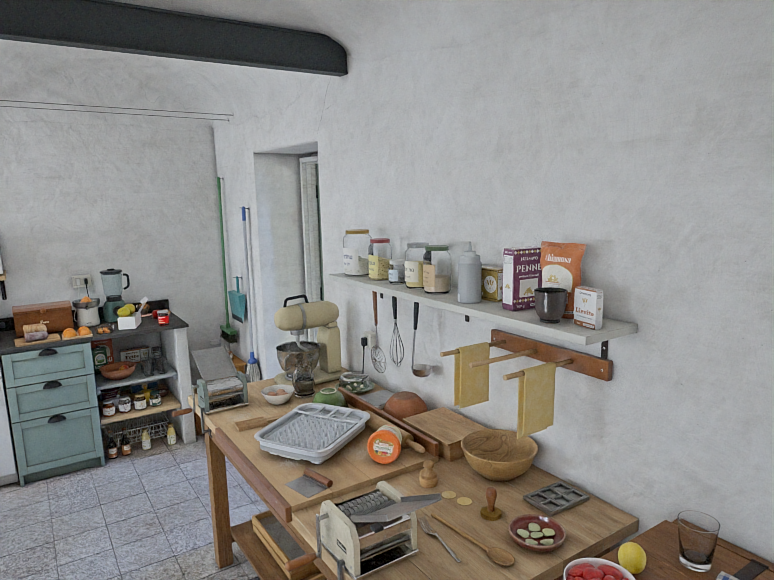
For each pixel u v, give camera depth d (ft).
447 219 7.112
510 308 5.692
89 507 10.850
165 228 14.284
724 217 4.336
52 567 9.121
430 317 7.663
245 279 13.832
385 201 8.253
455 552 4.836
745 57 4.087
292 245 13.286
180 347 13.084
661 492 5.063
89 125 13.058
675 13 4.465
